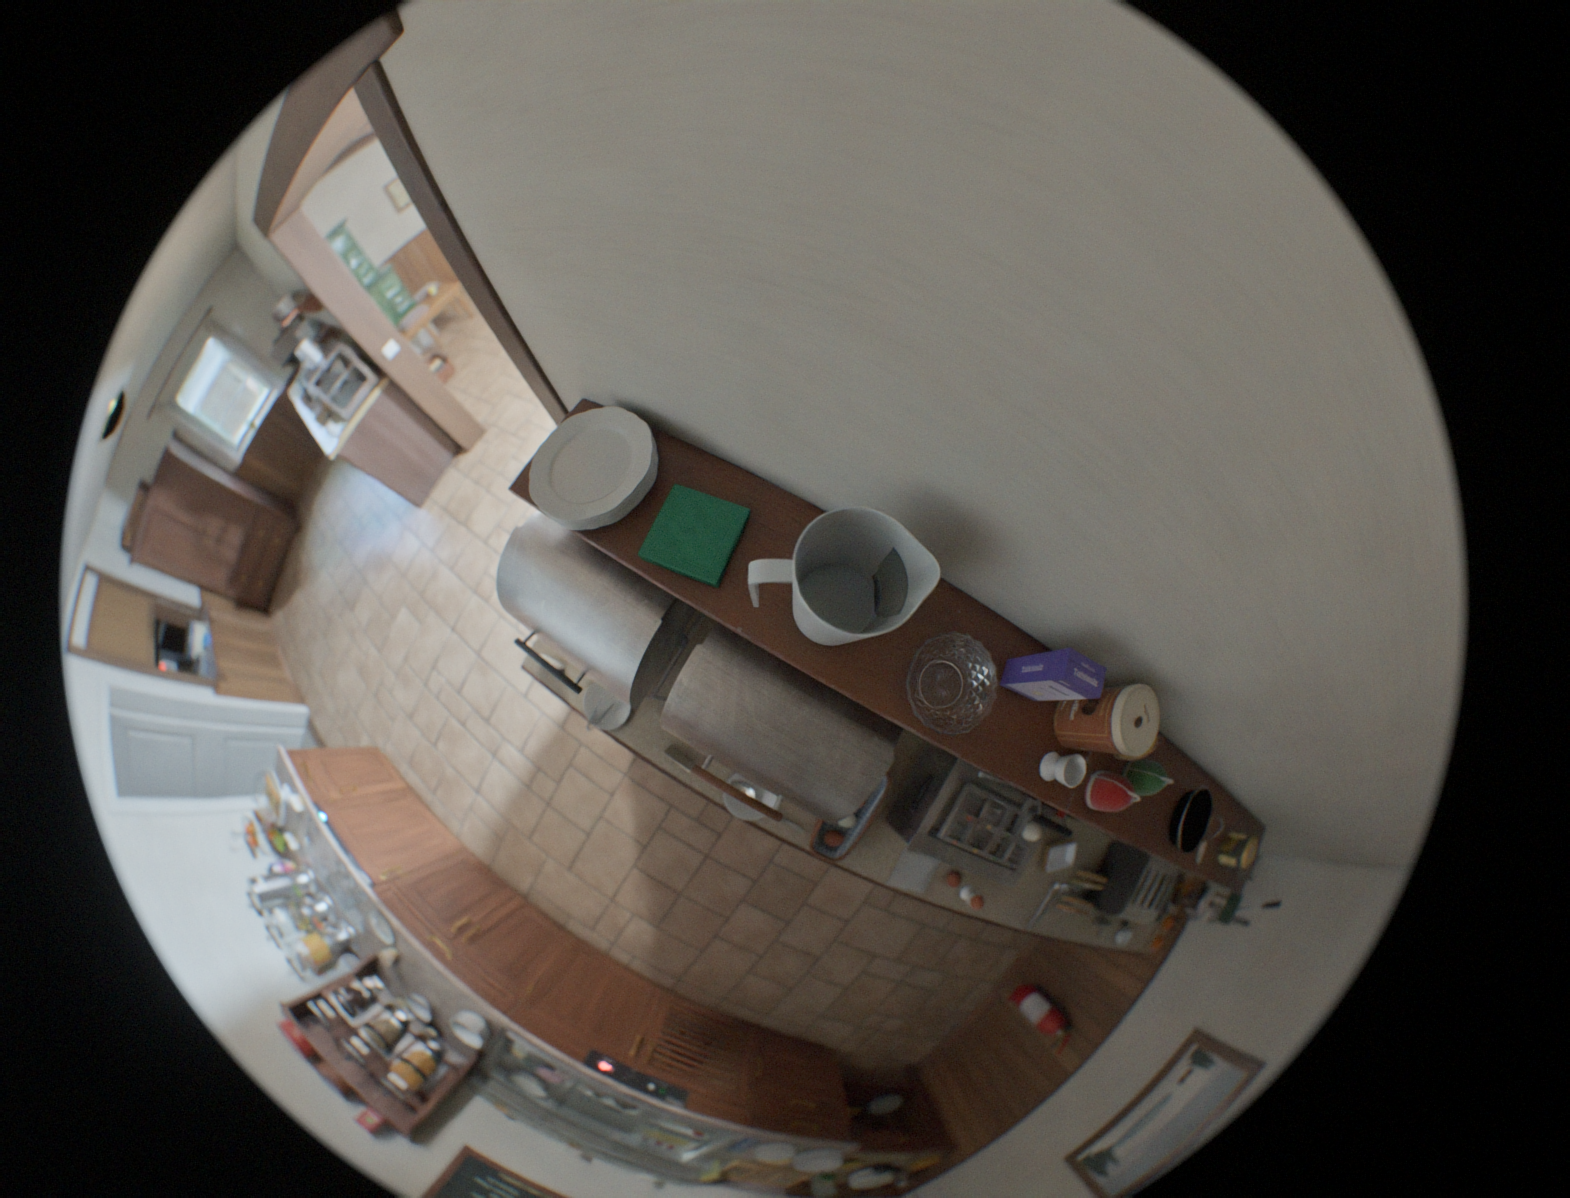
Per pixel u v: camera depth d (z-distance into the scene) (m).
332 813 0.979
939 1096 0.917
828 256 0.219
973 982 1.469
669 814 1.768
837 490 0.525
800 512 0.590
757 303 0.295
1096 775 0.478
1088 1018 0.735
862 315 0.258
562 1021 0.892
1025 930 0.839
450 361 2.395
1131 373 0.160
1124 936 0.751
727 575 0.568
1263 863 0.467
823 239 0.207
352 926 0.729
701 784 0.979
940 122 0.090
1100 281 0.125
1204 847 0.418
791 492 0.602
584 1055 0.761
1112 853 0.846
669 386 0.493
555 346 0.516
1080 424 0.224
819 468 0.501
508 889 1.523
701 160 0.168
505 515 2.139
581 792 1.783
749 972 1.546
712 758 0.701
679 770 0.987
